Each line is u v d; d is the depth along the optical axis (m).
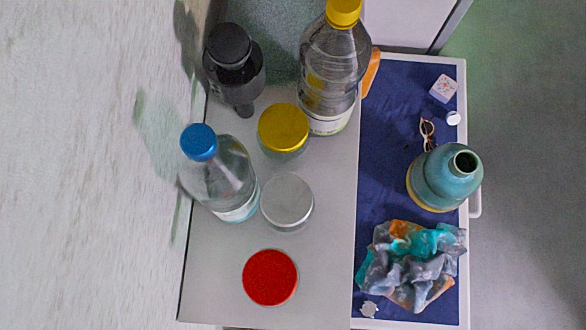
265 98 0.710
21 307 0.261
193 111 0.636
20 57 0.242
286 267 0.537
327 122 0.611
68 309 0.318
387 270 1.313
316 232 0.659
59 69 0.282
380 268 1.329
